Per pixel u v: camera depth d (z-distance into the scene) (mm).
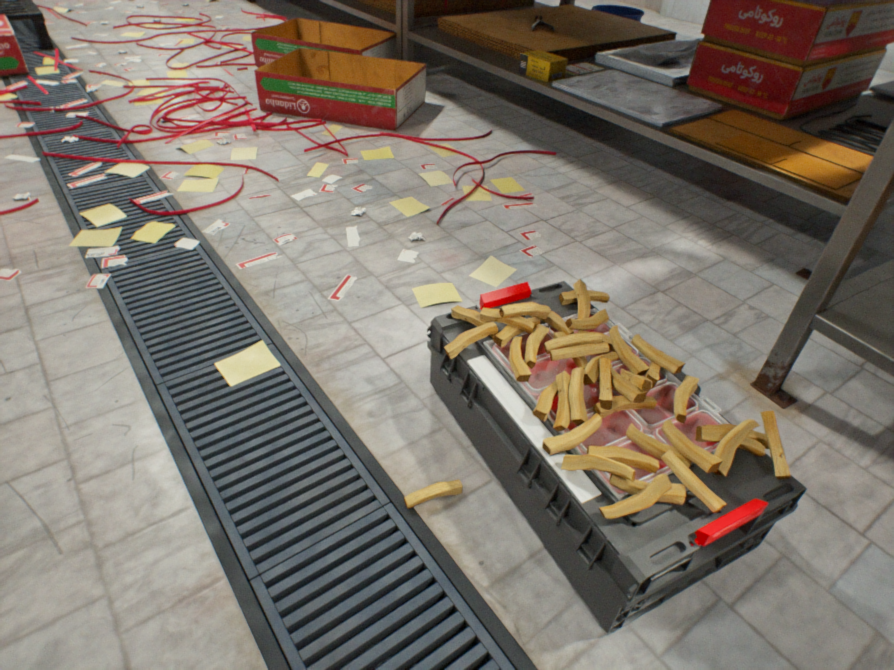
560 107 2654
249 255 1568
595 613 843
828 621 869
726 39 2018
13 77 2614
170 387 1181
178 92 2526
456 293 1475
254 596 856
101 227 1643
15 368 1195
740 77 2020
